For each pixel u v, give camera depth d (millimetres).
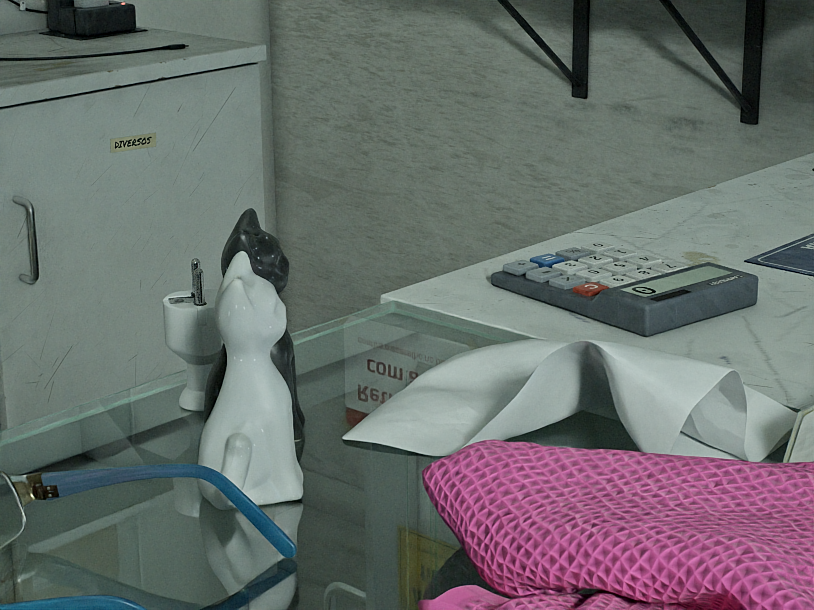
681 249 1184
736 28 2253
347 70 2756
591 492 692
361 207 2807
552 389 837
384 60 2695
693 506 672
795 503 675
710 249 1183
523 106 2527
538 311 1054
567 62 2453
